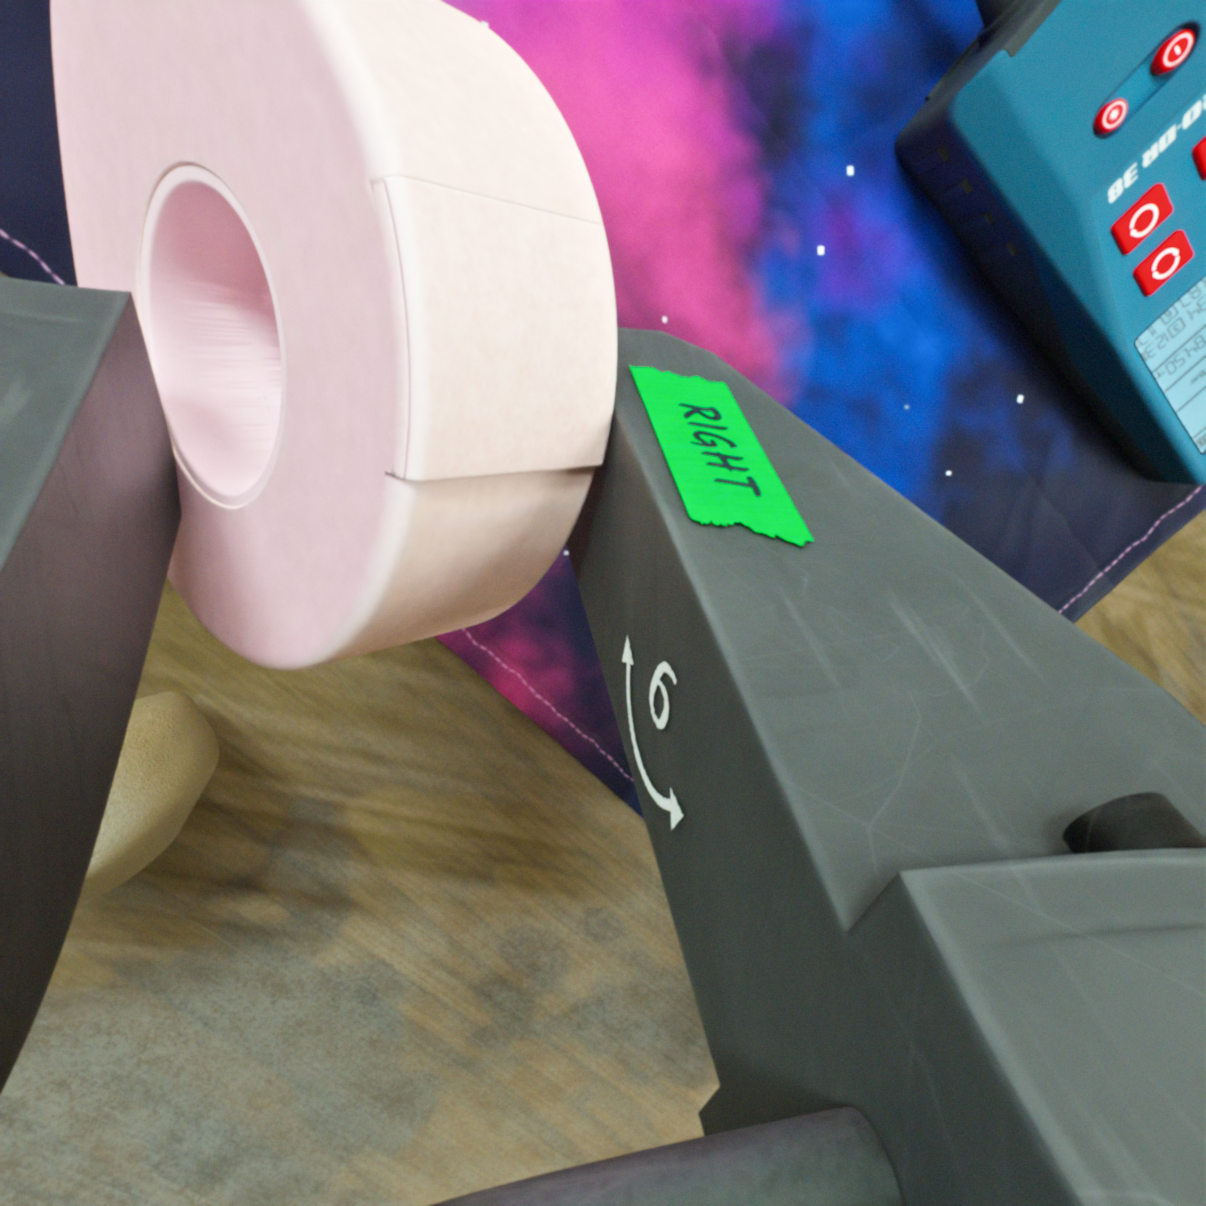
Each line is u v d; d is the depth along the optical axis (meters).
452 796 0.237
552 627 0.227
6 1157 0.242
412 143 0.059
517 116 0.069
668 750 0.066
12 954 0.052
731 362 0.216
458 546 0.072
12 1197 0.245
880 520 0.070
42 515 0.056
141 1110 0.246
